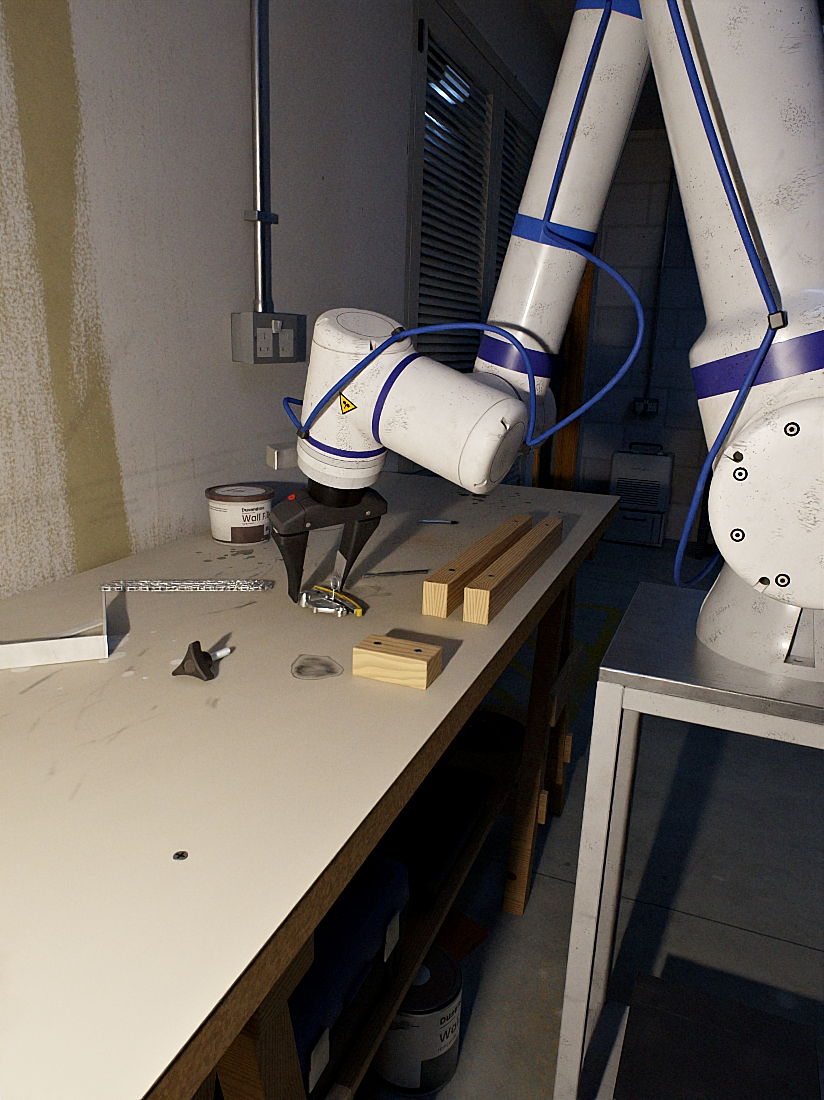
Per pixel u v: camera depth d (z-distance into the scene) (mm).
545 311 807
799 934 1571
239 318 1335
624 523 4581
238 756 627
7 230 919
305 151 1493
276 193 1422
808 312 545
